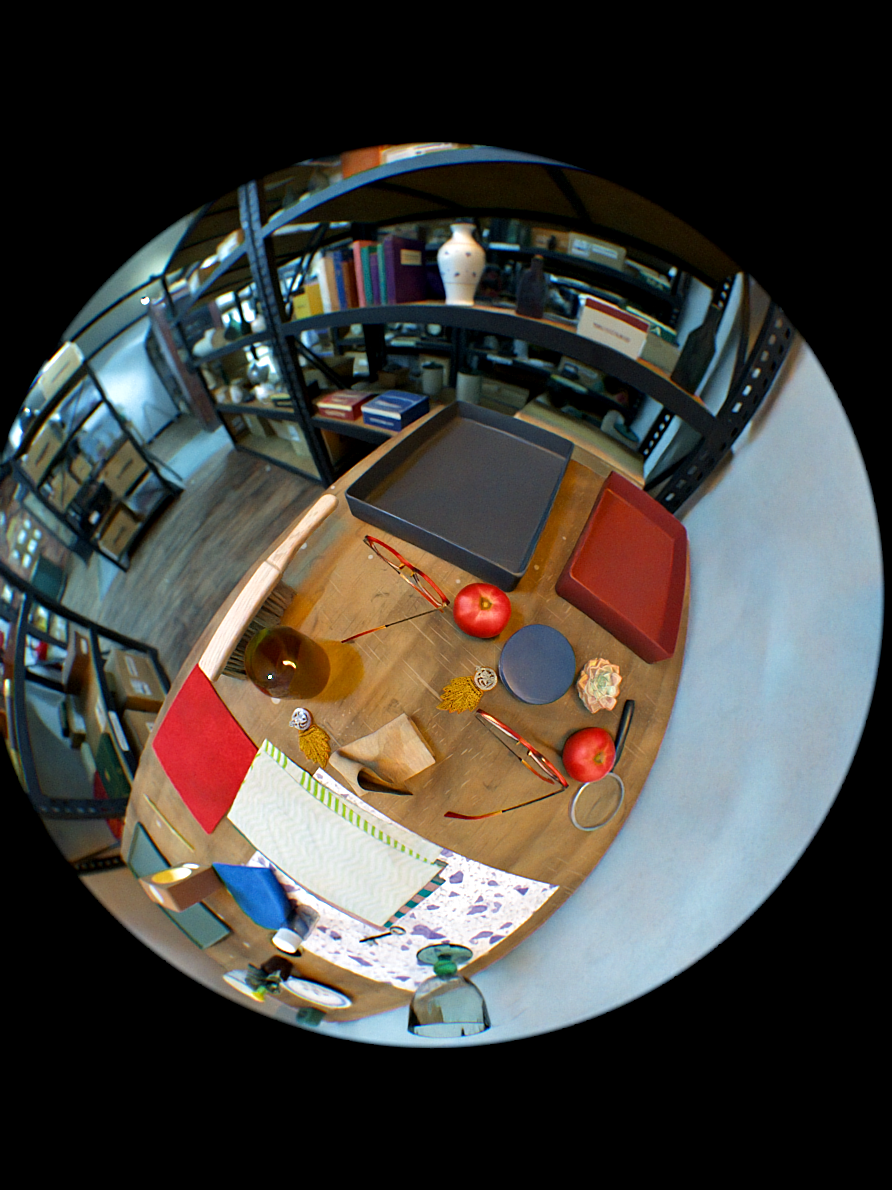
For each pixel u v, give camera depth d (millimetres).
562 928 109
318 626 311
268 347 2122
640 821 183
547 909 144
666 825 139
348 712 270
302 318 499
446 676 289
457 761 249
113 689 574
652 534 377
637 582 334
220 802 199
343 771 203
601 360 298
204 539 1433
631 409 1163
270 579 267
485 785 237
